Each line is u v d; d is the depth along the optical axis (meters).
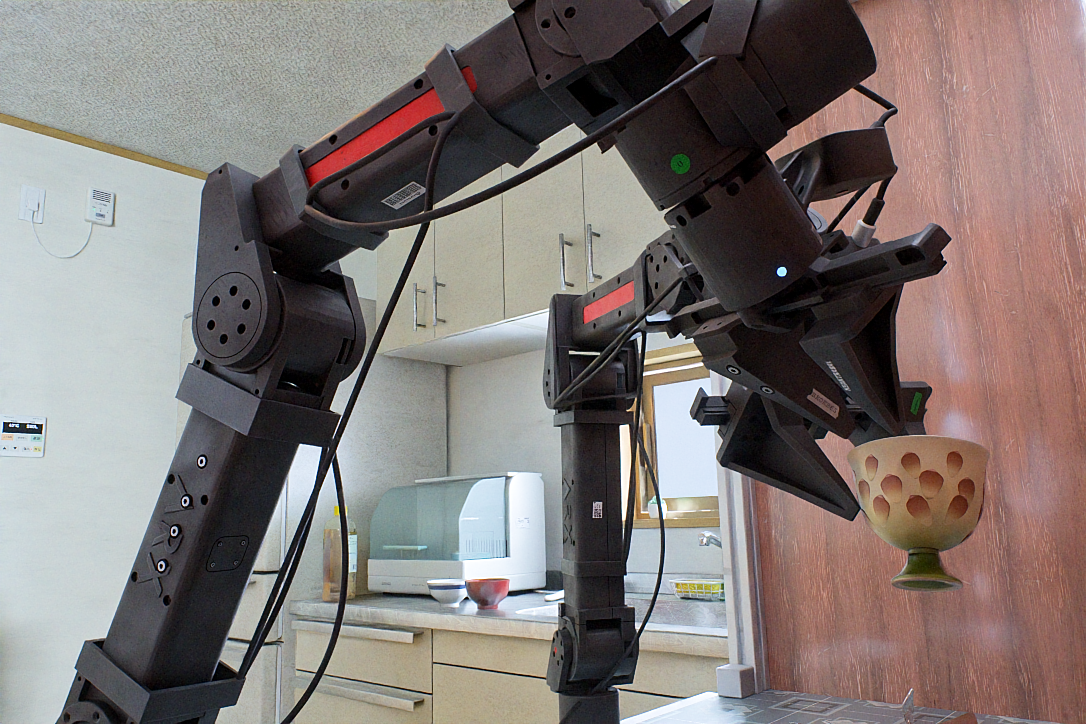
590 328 0.799
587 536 0.819
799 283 0.405
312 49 2.384
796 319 0.410
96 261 2.848
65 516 2.660
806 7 0.349
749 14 0.358
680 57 0.414
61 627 2.605
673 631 1.487
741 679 1.098
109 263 2.879
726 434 0.488
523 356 2.747
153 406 2.915
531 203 2.283
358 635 2.099
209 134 2.878
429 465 2.857
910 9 1.138
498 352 2.725
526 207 2.295
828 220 1.179
